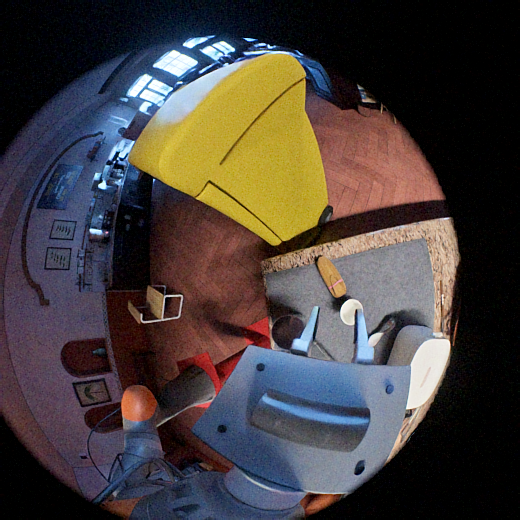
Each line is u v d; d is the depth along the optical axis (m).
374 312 0.245
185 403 0.555
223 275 1.779
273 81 0.100
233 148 0.280
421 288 0.120
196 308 2.096
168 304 2.598
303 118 0.233
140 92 2.331
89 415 1.811
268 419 0.056
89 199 2.560
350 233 0.861
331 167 0.855
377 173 0.515
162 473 1.511
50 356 1.555
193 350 2.149
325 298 0.352
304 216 0.764
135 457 0.197
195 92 0.177
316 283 0.371
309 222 0.862
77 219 2.357
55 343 1.727
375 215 0.662
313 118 0.760
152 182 3.432
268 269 0.480
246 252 1.570
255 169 0.360
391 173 0.380
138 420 0.345
